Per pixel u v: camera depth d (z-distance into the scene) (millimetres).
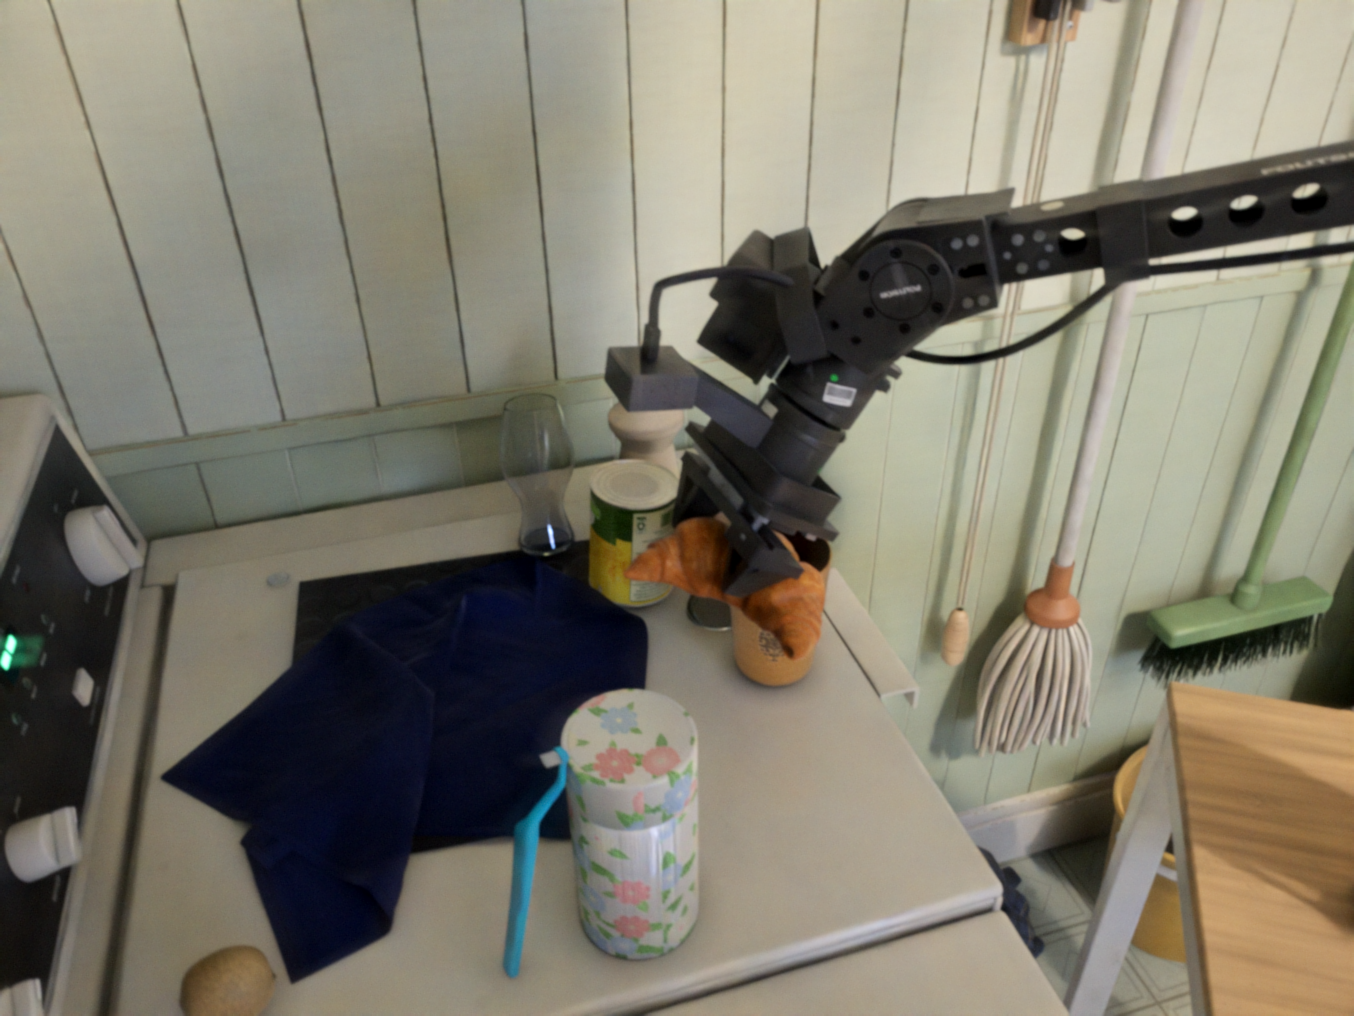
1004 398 1275
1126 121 1121
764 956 645
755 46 967
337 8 855
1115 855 1046
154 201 893
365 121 907
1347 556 1646
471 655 862
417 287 997
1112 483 1408
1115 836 1565
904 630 1445
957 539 1380
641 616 907
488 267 1007
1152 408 1355
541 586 926
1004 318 1163
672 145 994
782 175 1042
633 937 630
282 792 735
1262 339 1345
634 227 1032
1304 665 1776
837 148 1043
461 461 1108
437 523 1051
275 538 1034
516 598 909
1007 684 1422
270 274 952
